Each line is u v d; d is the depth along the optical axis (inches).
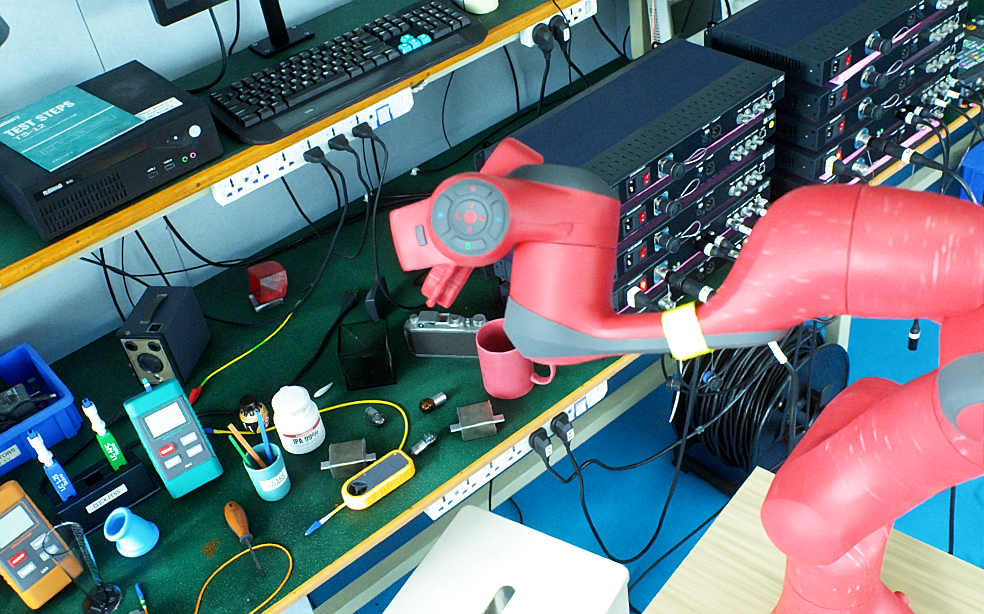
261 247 81.71
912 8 69.93
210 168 59.65
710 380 67.06
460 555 67.67
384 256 76.62
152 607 55.38
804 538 42.75
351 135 64.43
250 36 73.24
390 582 83.82
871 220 32.64
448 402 64.14
